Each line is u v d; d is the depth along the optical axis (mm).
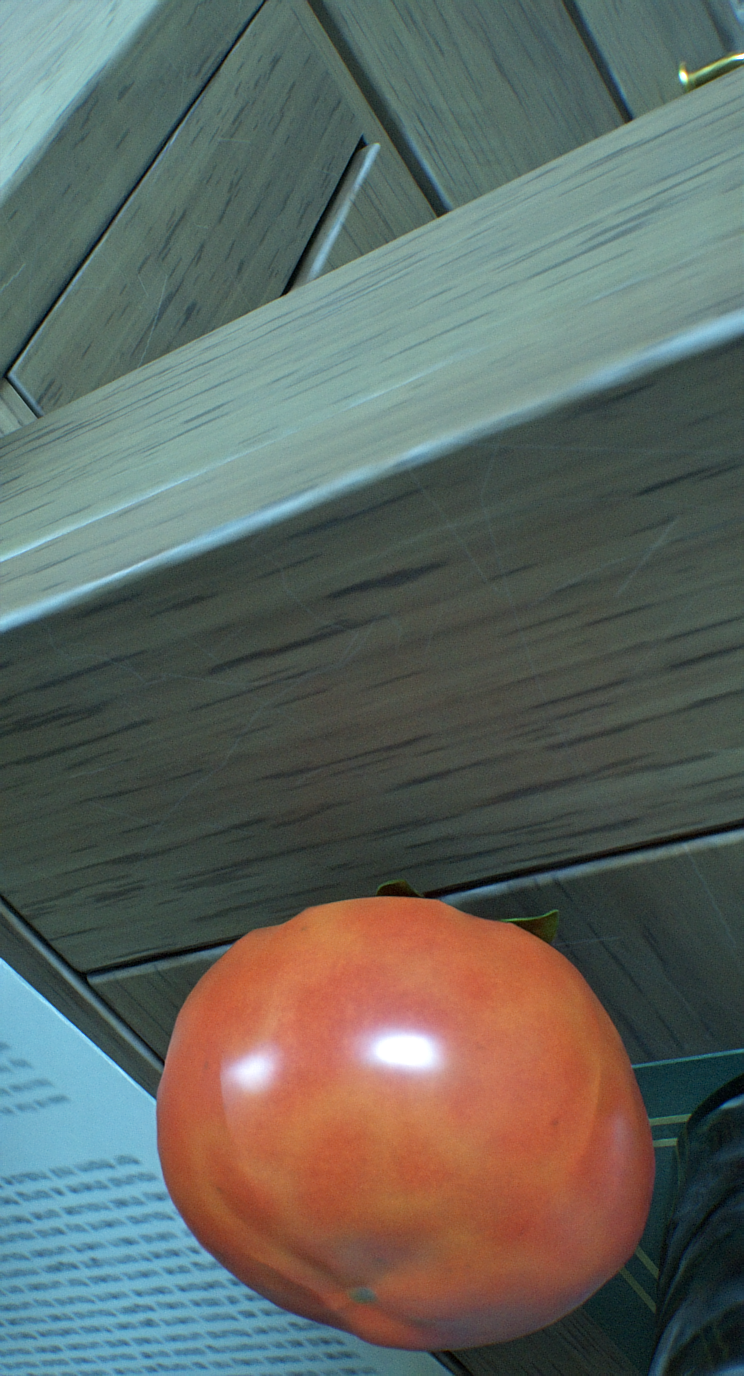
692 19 715
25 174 285
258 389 201
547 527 161
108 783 207
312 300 213
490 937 177
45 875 224
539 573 165
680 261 156
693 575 160
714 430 148
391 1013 167
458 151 448
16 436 249
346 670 182
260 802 201
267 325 217
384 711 185
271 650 183
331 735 190
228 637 183
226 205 342
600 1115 169
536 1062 166
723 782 178
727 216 158
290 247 360
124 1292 308
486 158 464
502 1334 180
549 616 169
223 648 185
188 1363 323
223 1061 174
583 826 189
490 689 178
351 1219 166
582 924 201
